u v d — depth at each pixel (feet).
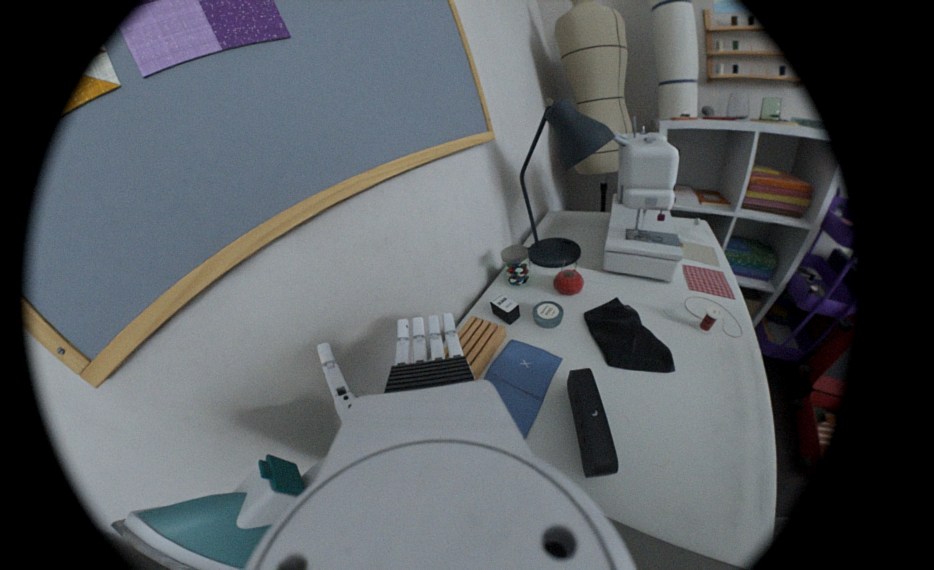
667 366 0.794
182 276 0.461
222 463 0.611
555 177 3.057
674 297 1.073
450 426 0.206
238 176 0.527
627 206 1.129
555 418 0.881
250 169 0.549
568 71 1.779
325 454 1.032
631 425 0.709
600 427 0.622
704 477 0.411
